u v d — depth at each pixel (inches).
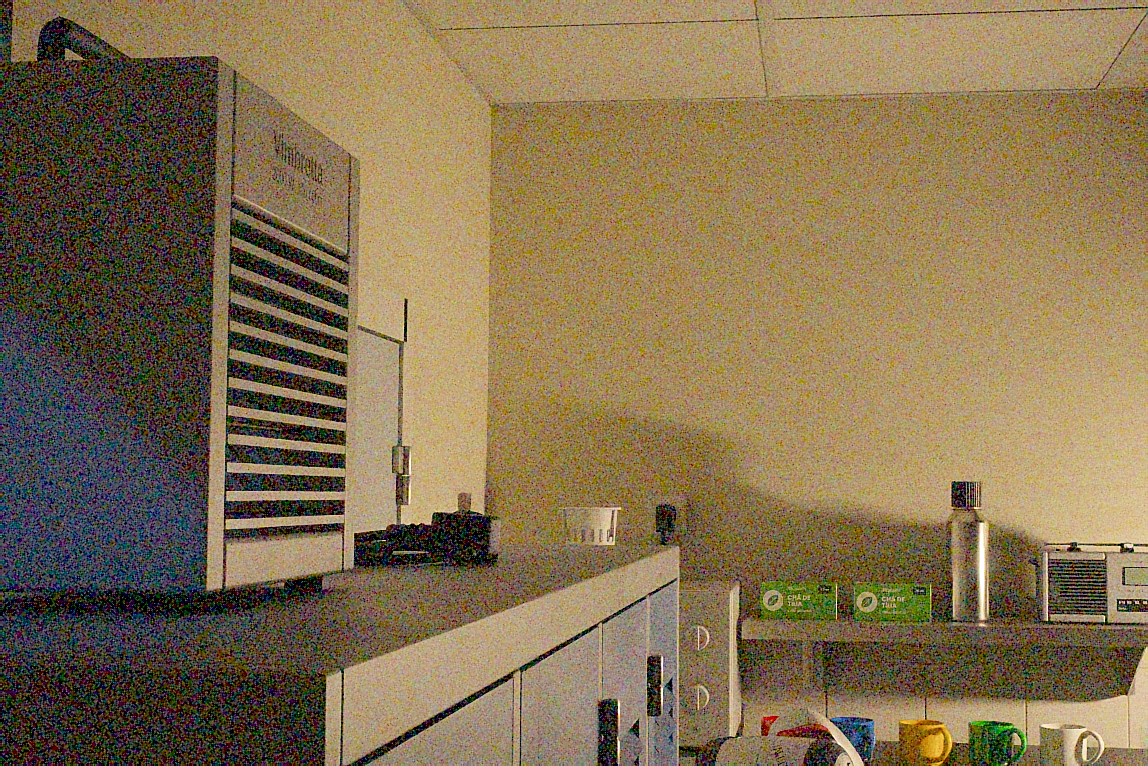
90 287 27.19
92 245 27.23
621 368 128.75
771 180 128.05
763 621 117.22
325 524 35.05
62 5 57.12
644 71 120.50
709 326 128.00
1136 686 121.97
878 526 125.27
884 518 125.24
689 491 127.42
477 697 26.96
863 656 124.82
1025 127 125.62
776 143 128.17
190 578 26.64
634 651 49.38
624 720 46.85
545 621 33.41
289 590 33.73
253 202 28.87
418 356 107.66
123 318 27.07
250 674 18.71
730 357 127.63
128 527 26.84
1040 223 125.01
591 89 126.01
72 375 27.13
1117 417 123.34
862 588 119.05
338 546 33.94
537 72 121.07
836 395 126.32
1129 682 120.02
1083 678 122.53
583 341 129.30
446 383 115.72
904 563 124.83
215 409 27.04
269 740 18.62
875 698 124.52
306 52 84.24
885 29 109.10
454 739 25.11
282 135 30.37
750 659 126.01
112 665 19.10
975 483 118.88
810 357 126.78
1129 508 122.81
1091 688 122.40
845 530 125.59
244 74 75.17
